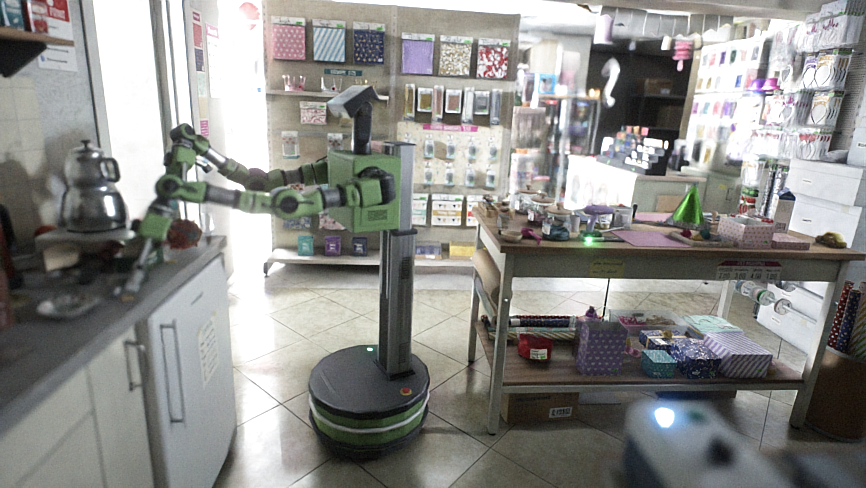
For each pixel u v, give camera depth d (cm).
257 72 627.5
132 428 119.0
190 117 275.0
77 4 174.9
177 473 136.7
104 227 145.5
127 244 142.3
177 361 127.0
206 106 295.1
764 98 402.8
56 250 131.2
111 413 109.8
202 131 290.0
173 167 153.1
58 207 167.8
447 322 310.0
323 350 267.2
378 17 352.5
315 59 348.7
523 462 190.3
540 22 579.4
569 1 328.0
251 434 197.9
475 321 256.0
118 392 112.4
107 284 121.8
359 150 171.3
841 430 212.8
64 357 89.8
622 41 695.0
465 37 355.1
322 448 192.1
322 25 343.6
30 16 137.6
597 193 493.7
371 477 178.6
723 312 269.5
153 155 273.8
